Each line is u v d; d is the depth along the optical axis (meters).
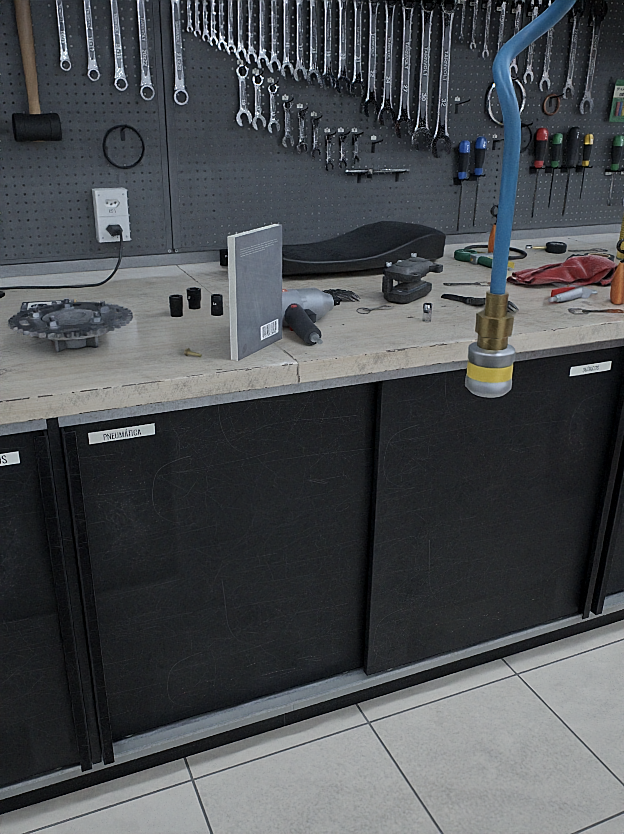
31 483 1.242
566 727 1.741
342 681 1.714
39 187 1.834
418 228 2.008
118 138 1.864
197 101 1.904
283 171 2.056
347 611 1.660
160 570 1.434
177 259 2.034
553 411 1.643
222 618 1.533
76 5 1.726
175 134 1.912
